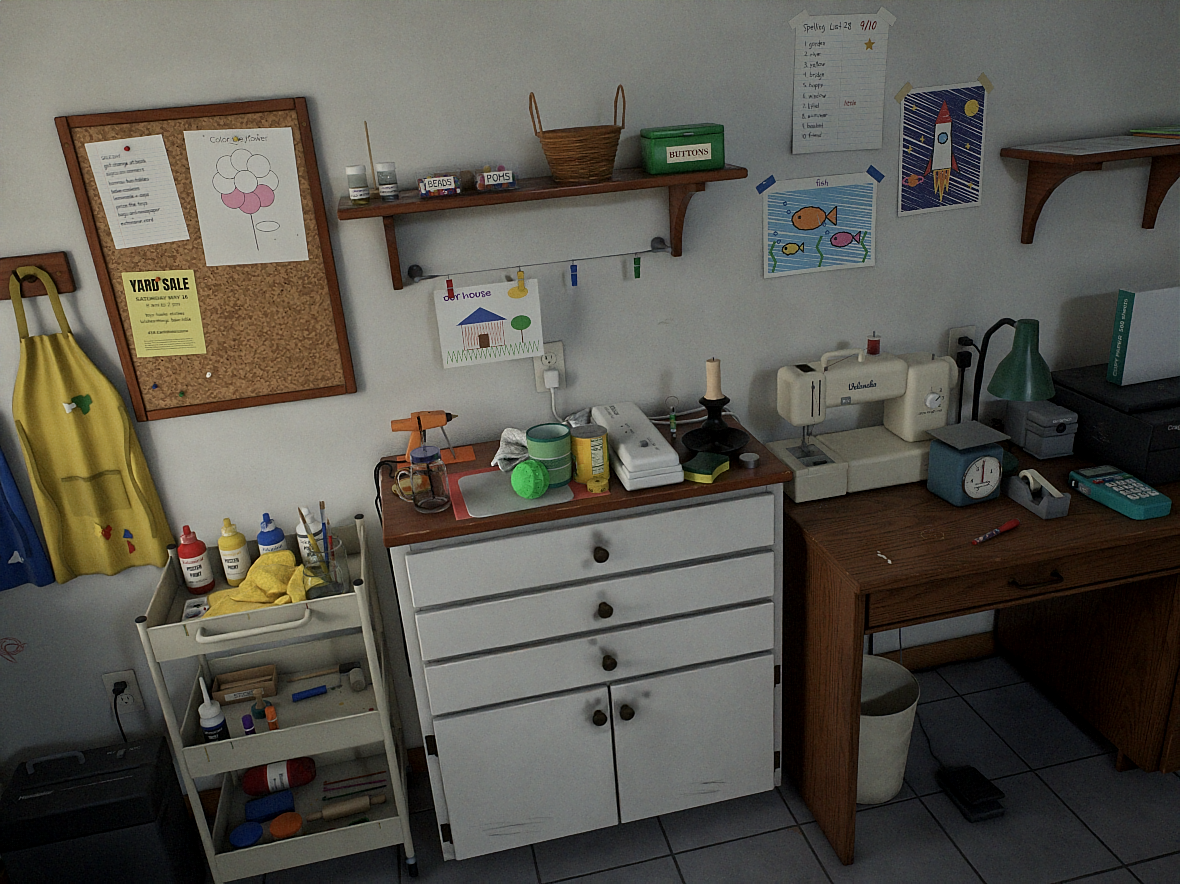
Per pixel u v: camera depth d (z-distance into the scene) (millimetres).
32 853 1863
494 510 1797
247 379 1991
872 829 2162
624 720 2021
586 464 1867
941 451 2021
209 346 1950
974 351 2370
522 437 2018
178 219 1850
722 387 2253
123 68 1749
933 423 2126
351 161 1892
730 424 2131
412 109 1882
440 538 1761
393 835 2065
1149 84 2211
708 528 1893
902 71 2072
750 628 2005
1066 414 2175
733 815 2233
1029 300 2351
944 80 2100
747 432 2079
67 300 1870
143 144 1789
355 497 2151
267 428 2050
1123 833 2097
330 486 2128
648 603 1926
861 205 2162
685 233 2097
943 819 2174
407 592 1820
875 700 2341
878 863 2071
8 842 1843
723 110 2017
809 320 2239
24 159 1767
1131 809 2160
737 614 1985
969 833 2130
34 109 1741
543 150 1847
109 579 2094
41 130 1756
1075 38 2131
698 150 1843
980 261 2282
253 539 2134
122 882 1933
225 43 1770
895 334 2303
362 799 2160
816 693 2073
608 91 1952
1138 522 1900
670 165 1845
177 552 2048
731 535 1911
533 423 2181
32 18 1690
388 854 2200
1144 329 2106
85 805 1854
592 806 2087
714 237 2115
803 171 2104
